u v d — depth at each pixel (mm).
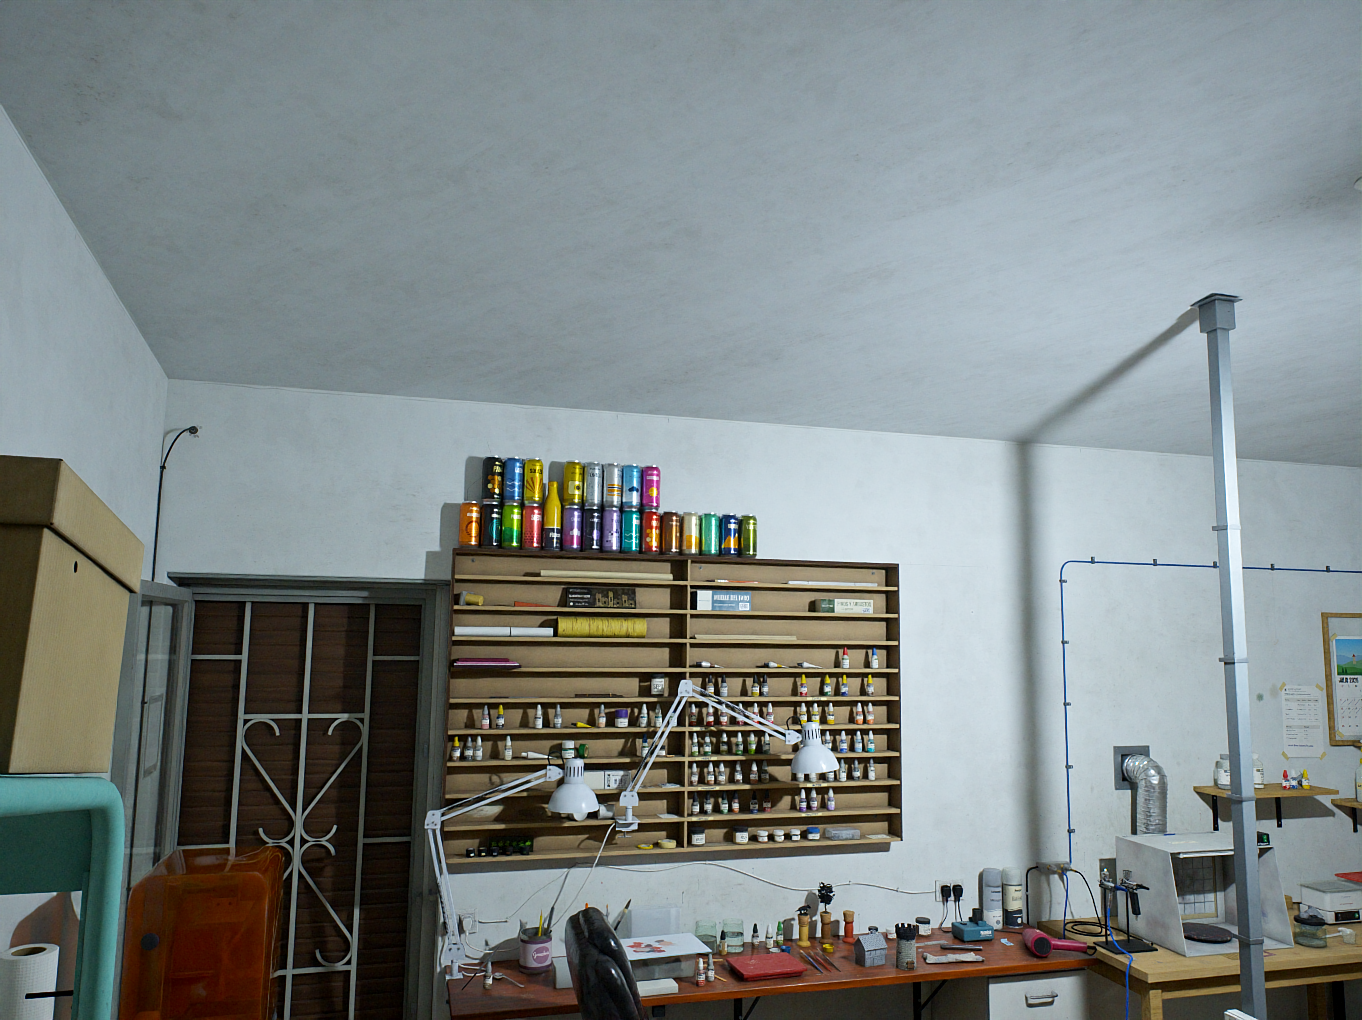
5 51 1676
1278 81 1820
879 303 2689
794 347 2969
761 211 2220
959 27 1667
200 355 2936
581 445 3443
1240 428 3823
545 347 2931
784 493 3631
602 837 3304
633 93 1816
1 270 1845
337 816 3308
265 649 3305
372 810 3339
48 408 2113
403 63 1725
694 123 1906
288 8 1594
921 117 1902
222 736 3240
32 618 838
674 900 3351
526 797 3252
